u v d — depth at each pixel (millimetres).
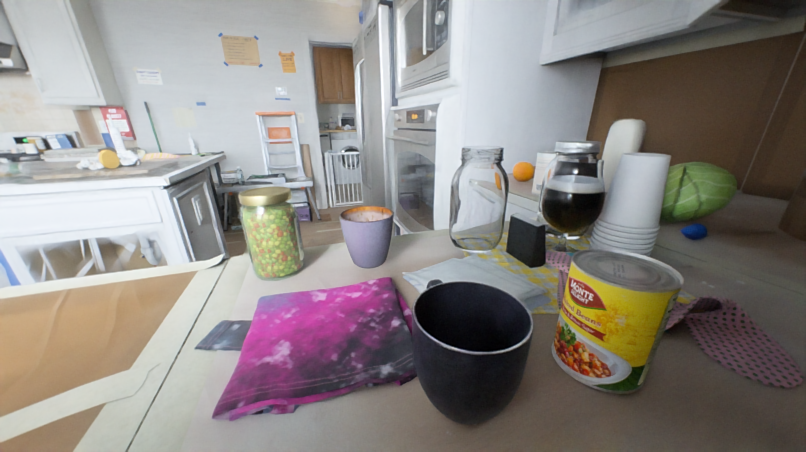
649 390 247
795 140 768
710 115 921
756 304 358
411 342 284
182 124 3289
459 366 178
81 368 291
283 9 3214
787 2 710
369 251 434
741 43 838
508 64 1100
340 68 5379
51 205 1242
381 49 1689
